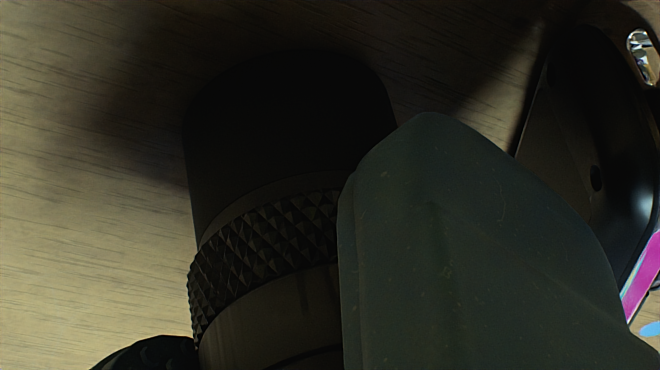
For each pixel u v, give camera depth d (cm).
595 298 11.1
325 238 12.0
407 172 9.9
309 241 12.0
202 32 13.6
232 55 14.1
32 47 13.2
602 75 13.4
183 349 14.0
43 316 18.4
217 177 13.4
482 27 14.6
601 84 13.3
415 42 14.6
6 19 12.8
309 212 12.2
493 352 8.4
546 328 9.4
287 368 11.2
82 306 18.3
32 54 13.3
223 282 12.3
